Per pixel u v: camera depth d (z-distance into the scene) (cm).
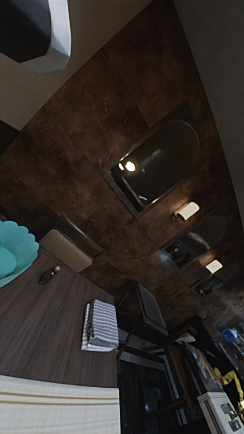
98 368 31.3
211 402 69.1
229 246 134.0
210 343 151.9
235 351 201.6
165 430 83.7
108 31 53.5
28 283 31.9
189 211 91.5
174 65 65.3
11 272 29.8
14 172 75.1
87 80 63.0
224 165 94.4
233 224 121.4
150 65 64.0
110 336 36.2
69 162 78.2
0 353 19.4
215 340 159.7
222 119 75.3
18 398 17.5
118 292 134.8
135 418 75.7
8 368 19.0
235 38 47.2
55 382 22.6
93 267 115.0
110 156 80.5
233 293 181.7
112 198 91.9
